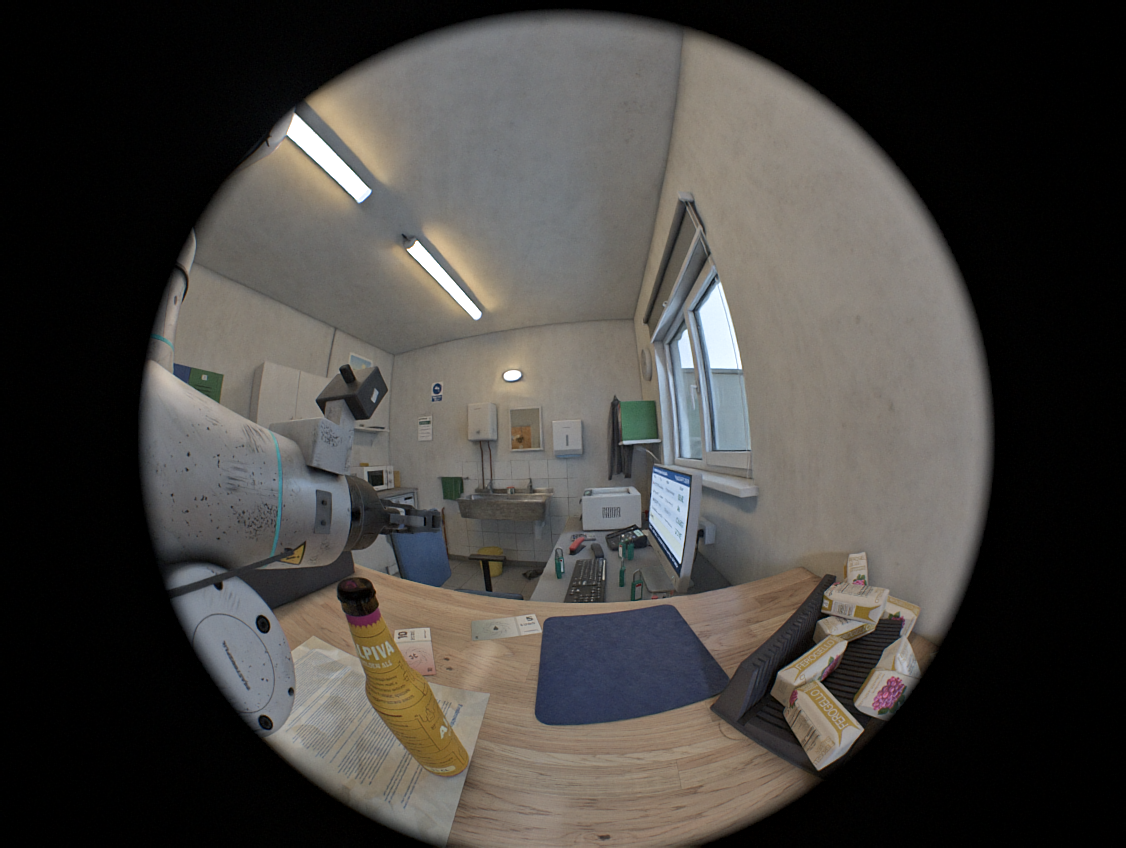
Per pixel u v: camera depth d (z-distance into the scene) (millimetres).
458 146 627
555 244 1523
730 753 80
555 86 355
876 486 219
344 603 95
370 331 2294
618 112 494
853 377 270
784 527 503
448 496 2796
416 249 1263
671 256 1112
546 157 789
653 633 334
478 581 2296
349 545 165
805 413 433
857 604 131
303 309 1444
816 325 346
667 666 250
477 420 2649
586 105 466
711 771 67
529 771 100
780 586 362
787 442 510
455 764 85
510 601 471
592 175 919
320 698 100
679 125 472
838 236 189
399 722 78
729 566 793
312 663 150
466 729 148
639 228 1337
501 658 292
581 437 2587
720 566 870
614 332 2727
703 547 1075
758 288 526
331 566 404
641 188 987
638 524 1623
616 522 1641
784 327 461
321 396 181
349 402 184
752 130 202
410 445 2965
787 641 156
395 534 946
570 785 83
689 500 664
